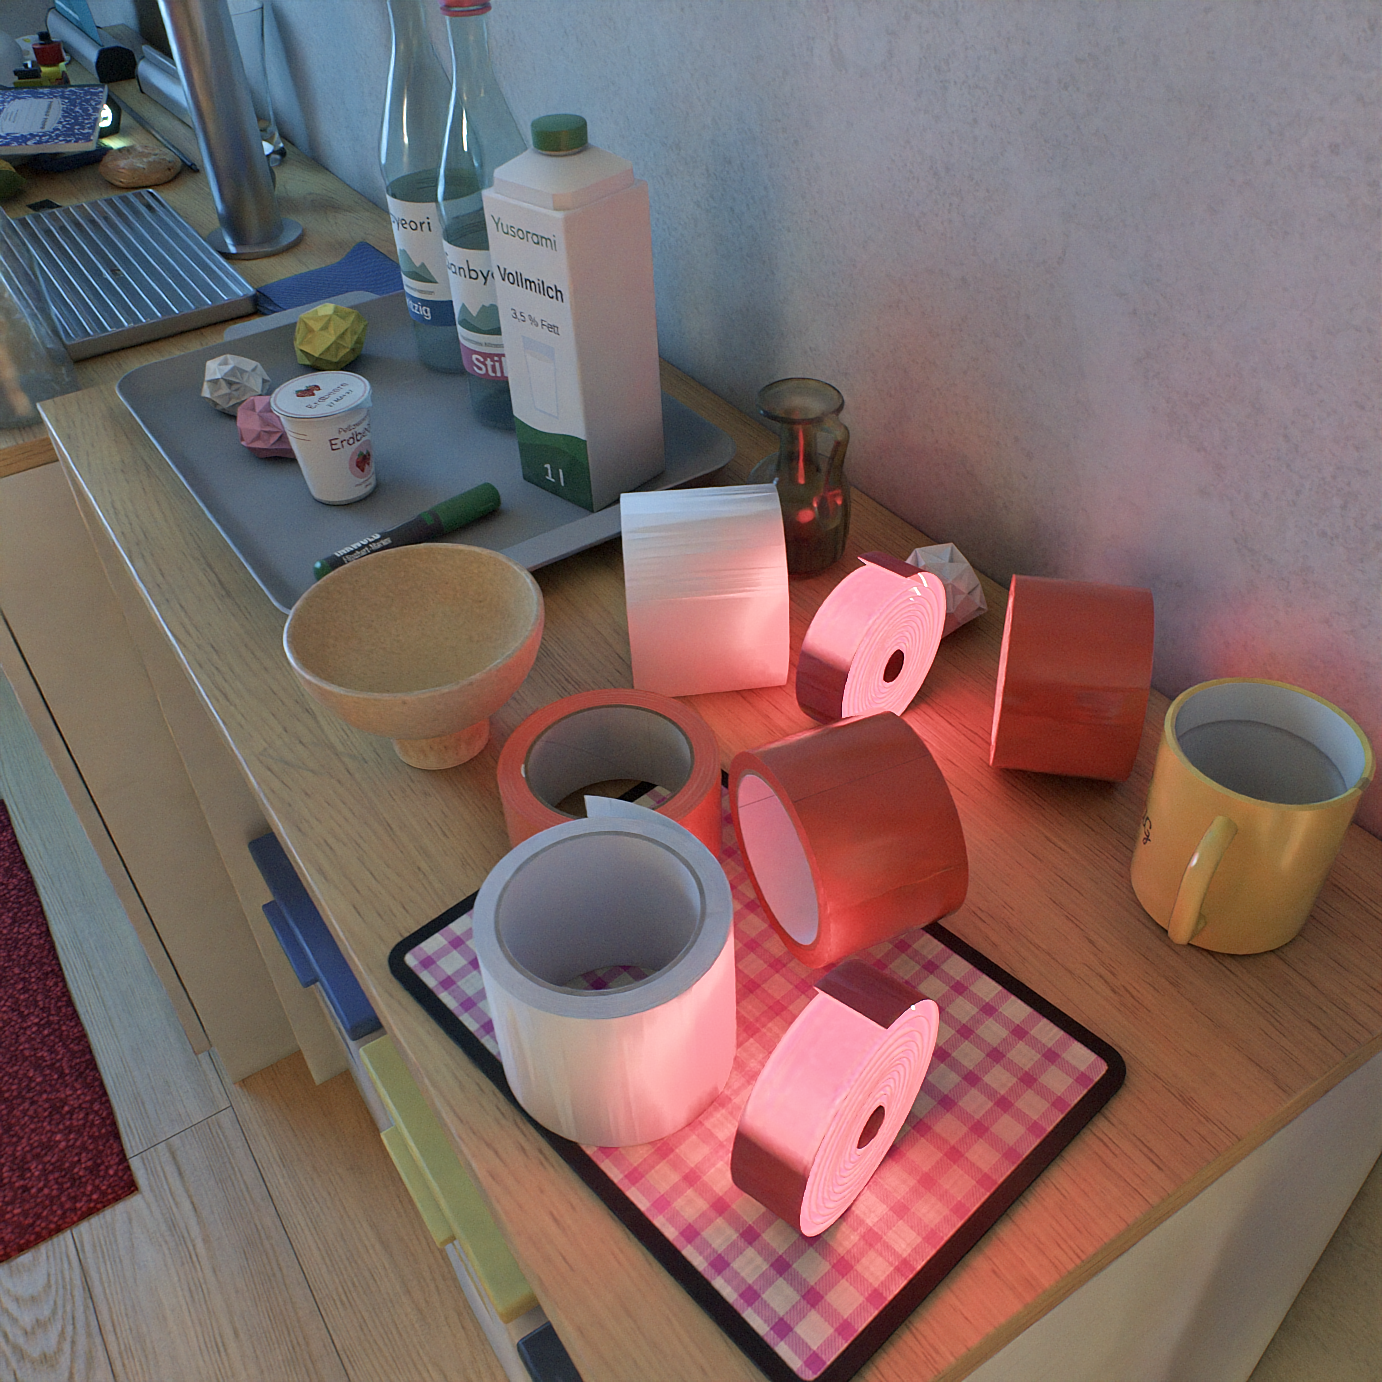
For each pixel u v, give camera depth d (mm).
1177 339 610
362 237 1403
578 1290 470
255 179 1342
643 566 671
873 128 731
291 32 1503
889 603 634
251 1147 1569
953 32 654
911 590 678
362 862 635
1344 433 555
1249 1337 795
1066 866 615
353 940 598
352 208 1473
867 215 764
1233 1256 624
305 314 1018
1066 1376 558
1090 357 660
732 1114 517
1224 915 553
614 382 820
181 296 1291
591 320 781
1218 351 593
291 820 659
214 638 779
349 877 627
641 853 523
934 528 827
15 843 1971
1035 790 654
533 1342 941
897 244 752
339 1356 1378
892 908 524
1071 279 651
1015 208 664
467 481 899
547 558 786
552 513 863
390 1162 1547
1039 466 723
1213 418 610
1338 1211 726
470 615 702
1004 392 724
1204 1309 657
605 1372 448
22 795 2059
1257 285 563
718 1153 504
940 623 694
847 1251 473
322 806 665
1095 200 619
